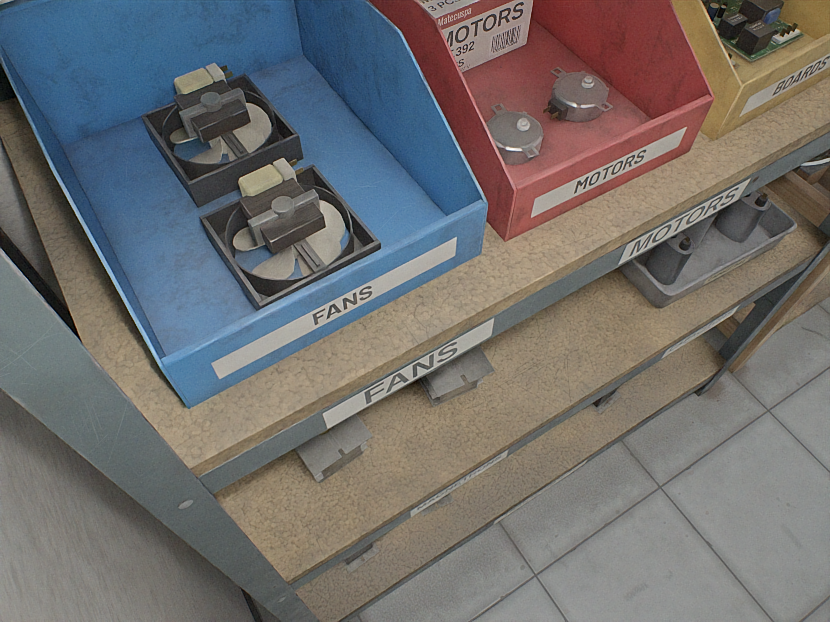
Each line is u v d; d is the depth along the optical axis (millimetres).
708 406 1416
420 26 481
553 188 493
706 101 520
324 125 586
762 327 1215
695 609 1193
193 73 545
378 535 803
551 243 515
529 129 556
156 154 566
